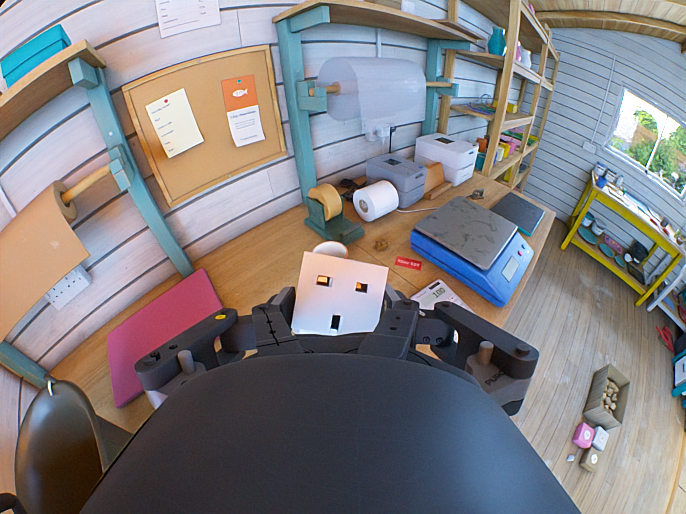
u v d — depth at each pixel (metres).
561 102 1.546
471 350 0.082
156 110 0.357
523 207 0.789
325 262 0.131
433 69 0.800
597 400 0.846
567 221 2.203
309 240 0.696
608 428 0.747
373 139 0.854
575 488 0.615
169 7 0.218
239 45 0.393
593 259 1.809
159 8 0.204
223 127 0.501
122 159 0.301
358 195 0.708
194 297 0.544
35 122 0.143
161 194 0.487
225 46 0.374
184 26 0.275
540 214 0.760
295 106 0.556
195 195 0.561
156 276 0.583
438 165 0.856
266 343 0.063
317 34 0.490
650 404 0.735
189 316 0.504
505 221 0.603
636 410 0.765
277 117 0.581
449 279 0.576
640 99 0.819
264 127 0.579
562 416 0.944
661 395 0.727
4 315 0.139
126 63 0.243
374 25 0.529
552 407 0.999
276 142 0.633
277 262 0.639
